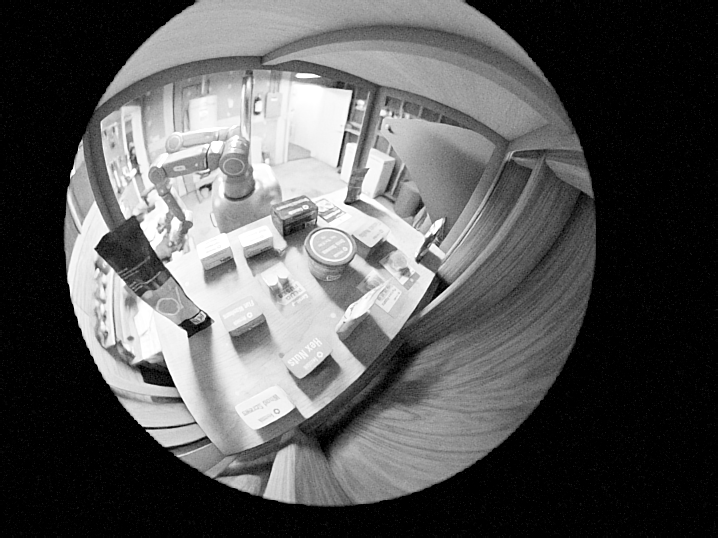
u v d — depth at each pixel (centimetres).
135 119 81.0
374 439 13.0
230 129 63.8
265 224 45.5
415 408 15.2
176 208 53.2
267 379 20.2
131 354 24.1
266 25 6.9
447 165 45.8
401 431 11.6
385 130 57.1
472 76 8.1
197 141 55.0
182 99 145.6
